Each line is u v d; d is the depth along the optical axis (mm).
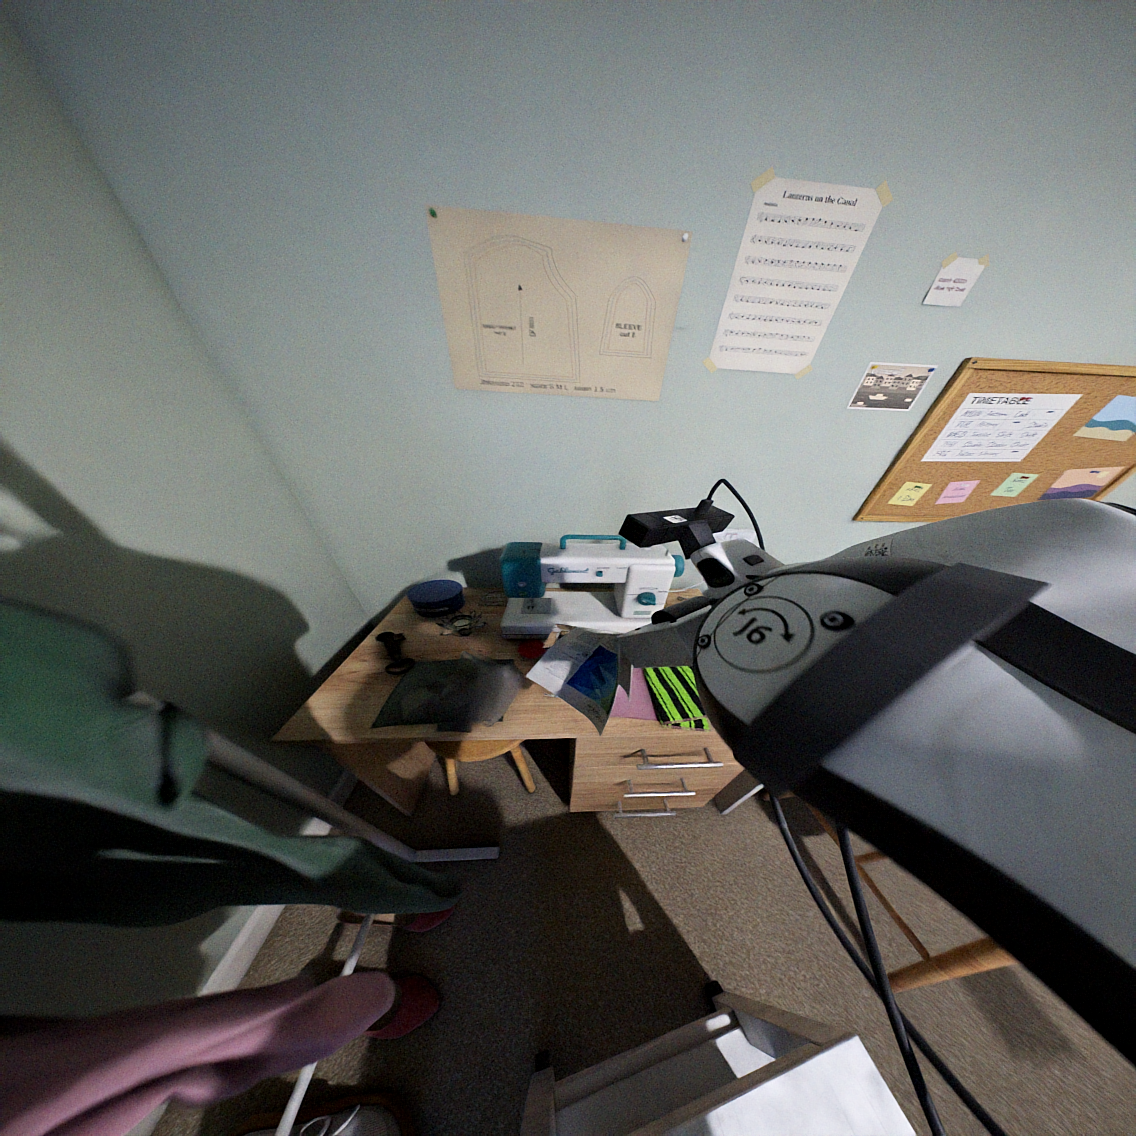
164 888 335
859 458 763
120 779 113
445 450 711
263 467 684
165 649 521
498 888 781
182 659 545
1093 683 52
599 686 465
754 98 424
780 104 428
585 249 510
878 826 63
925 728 61
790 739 76
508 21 382
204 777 582
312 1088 542
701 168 462
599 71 406
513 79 407
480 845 859
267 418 654
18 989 385
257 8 370
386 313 553
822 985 662
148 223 475
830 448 744
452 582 872
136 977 493
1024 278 557
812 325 587
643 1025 610
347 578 946
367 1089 543
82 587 431
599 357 606
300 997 180
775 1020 440
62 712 93
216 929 606
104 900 315
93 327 437
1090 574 110
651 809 954
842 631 78
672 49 398
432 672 640
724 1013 528
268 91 406
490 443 705
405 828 888
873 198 487
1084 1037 615
